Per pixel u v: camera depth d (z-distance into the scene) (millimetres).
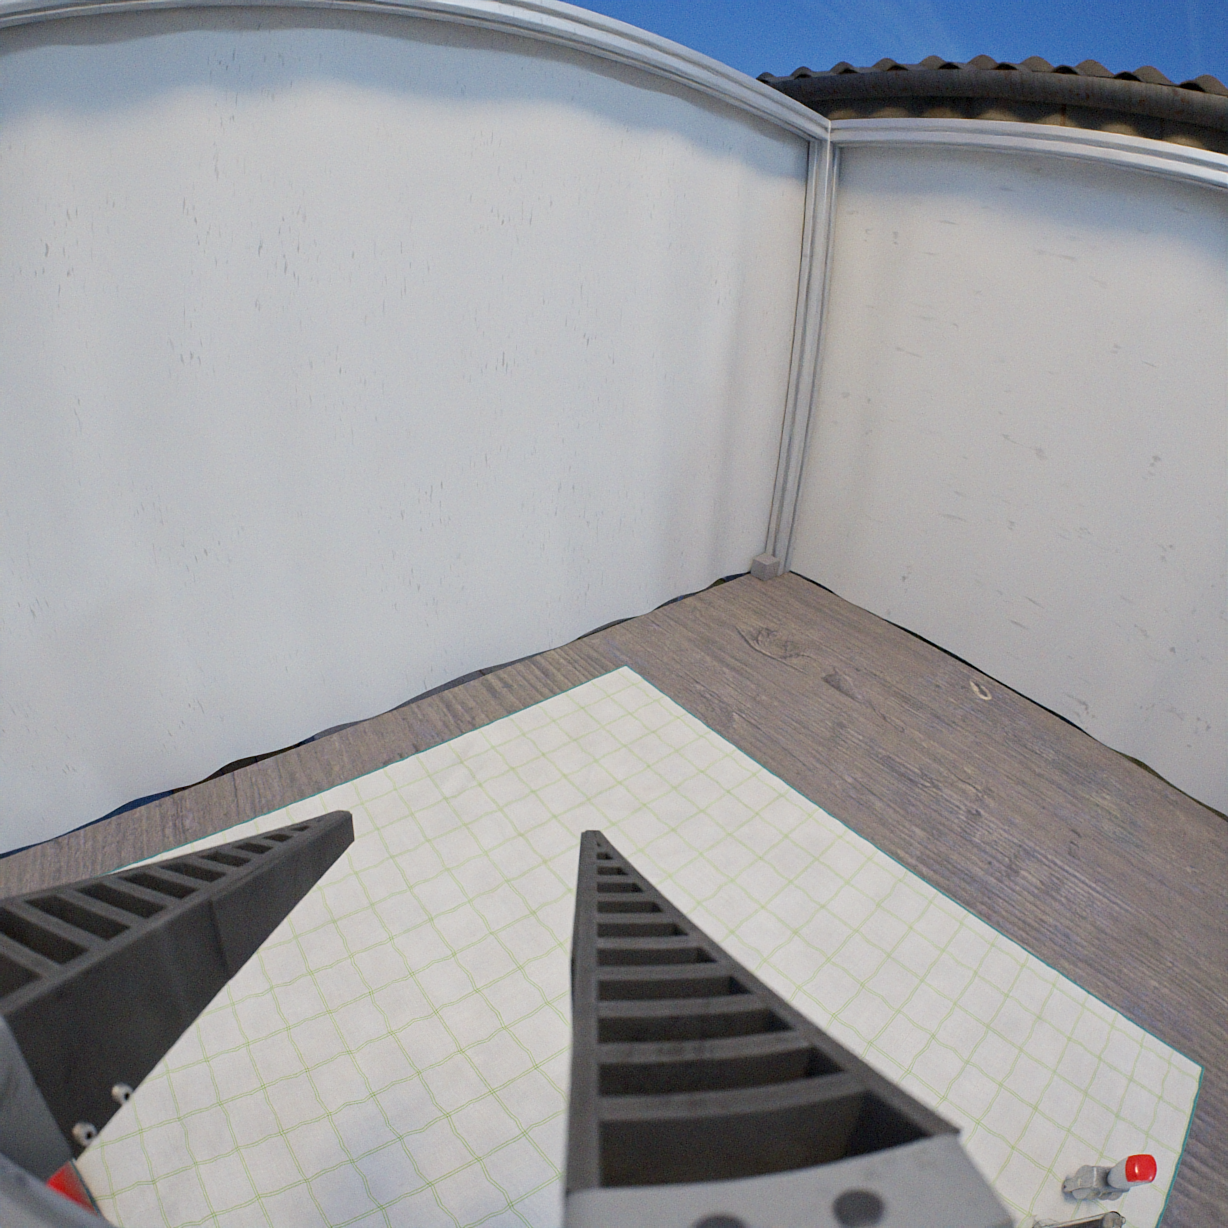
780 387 955
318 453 529
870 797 634
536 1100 332
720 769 673
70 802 439
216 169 323
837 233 809
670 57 484
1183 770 589
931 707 784
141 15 190
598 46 450
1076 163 469
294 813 552
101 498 386
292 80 316
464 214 509
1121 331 526
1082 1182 199
